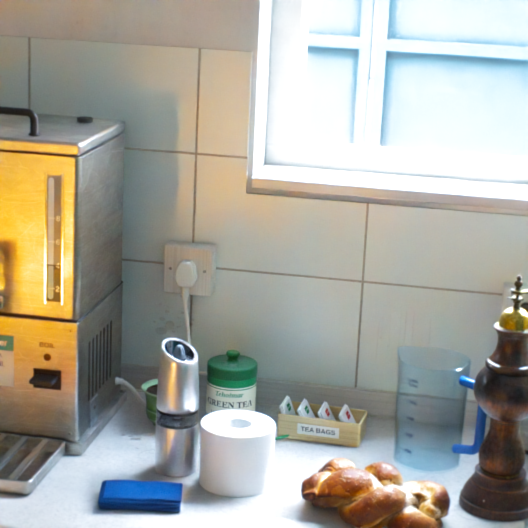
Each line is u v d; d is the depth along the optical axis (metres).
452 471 2.201
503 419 2.014
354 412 2.334
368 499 1.954
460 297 2.348
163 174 2.393
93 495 2.055
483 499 2.036
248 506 2.041
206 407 2.349
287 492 2.096
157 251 2.430
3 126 2.187
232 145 2.358
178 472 2.128
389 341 2.391
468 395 2.388
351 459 2.231
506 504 2.026
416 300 2.364
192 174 2.384
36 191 2.105
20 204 2.115
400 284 2.362
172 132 2.372
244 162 2.361
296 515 2.019
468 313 2.353
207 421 2.103
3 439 2.189
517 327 1.987
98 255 2.220
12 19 2.383
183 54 2.335
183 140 2.372
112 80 2.369
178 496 2.024
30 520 1.964
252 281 2.411
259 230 2.386
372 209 2.339
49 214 2.110
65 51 2.372
